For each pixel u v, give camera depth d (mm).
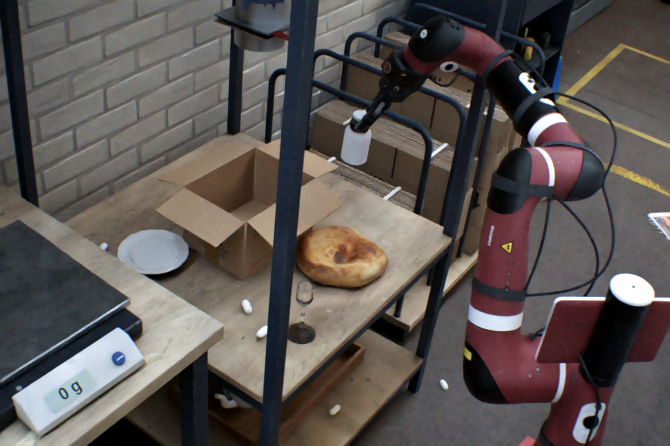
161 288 1511
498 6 1817
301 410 2176
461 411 2496
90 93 2057
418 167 2694
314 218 1955
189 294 1908
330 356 1810
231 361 1748
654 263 3220
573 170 1516
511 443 2405
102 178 2226
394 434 2399
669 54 5120
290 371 1741
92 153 2151
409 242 2155
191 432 1597
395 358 2438
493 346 1557
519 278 1524
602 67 4796
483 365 1572
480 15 3068
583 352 1527
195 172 2028
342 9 2901
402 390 2548
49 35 1860
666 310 1482
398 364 2419
